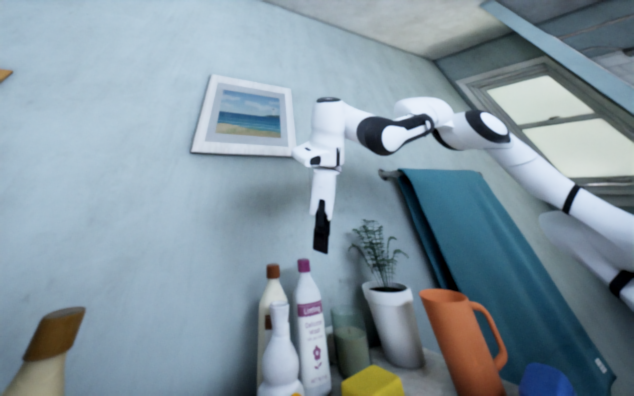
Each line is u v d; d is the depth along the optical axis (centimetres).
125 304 45.2
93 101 68.2
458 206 95.9
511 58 198.3
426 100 70.3
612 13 166.2
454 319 47.3
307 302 51.9
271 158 81.4
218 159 72.9
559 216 57.3
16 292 40.8
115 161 60.5
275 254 62.1
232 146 76.6
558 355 70.0
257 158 79.0
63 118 61.9
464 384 42.4
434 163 122.4
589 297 104.5
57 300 42.1
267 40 132.5
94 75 73.7
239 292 53.7
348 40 185.0
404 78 182.4
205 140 74.2
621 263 47.3
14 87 61.8
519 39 200.6
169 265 51.6
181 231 56.6
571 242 53.3
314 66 135.7
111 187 56.5
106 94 71.3
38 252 44.8
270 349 41.3
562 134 161.3
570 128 159.9
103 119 66.1
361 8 174.3
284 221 68.9
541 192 57.1
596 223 50.0
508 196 132.1
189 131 74.9
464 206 97.4
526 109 183.4
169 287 49.3
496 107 197.6
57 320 21.5
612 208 51.2
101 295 44.6
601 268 49.1
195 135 73.6
